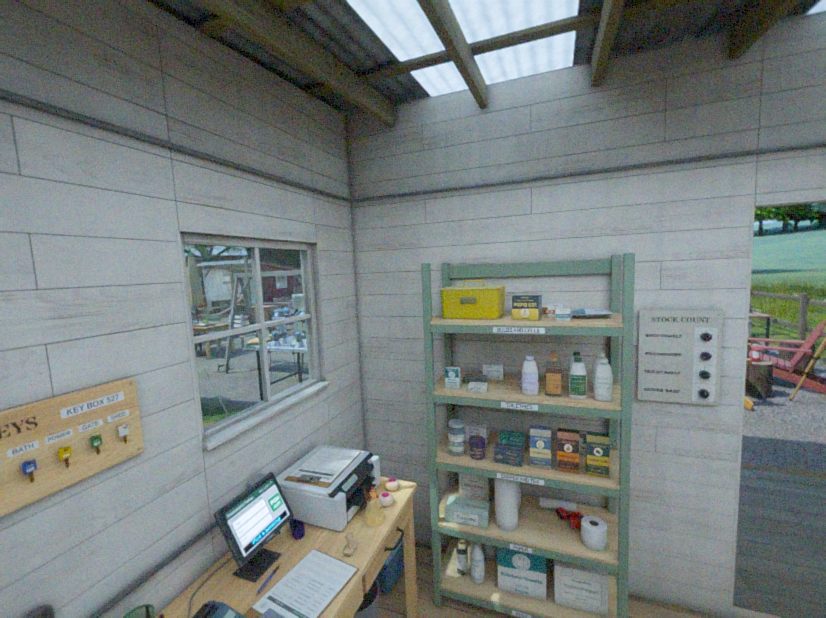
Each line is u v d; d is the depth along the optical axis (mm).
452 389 1900
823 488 2884
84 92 1027
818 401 4576
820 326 4926
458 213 2130
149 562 1190
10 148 887
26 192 914
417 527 2468
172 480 1262
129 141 1136
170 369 1256
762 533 2445
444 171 2131
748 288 1693
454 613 1971
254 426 1605
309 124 1968
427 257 2227
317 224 2045
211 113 1406
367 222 2343
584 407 1633
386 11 1384
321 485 1595
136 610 1153
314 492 1568
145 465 1179
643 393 1878
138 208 1160
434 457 1918
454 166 2108
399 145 2210
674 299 1801
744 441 3668
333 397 2177
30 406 905
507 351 2120
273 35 1254
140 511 1165
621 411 1578
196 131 1348
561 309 1674
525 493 2178
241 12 1126
